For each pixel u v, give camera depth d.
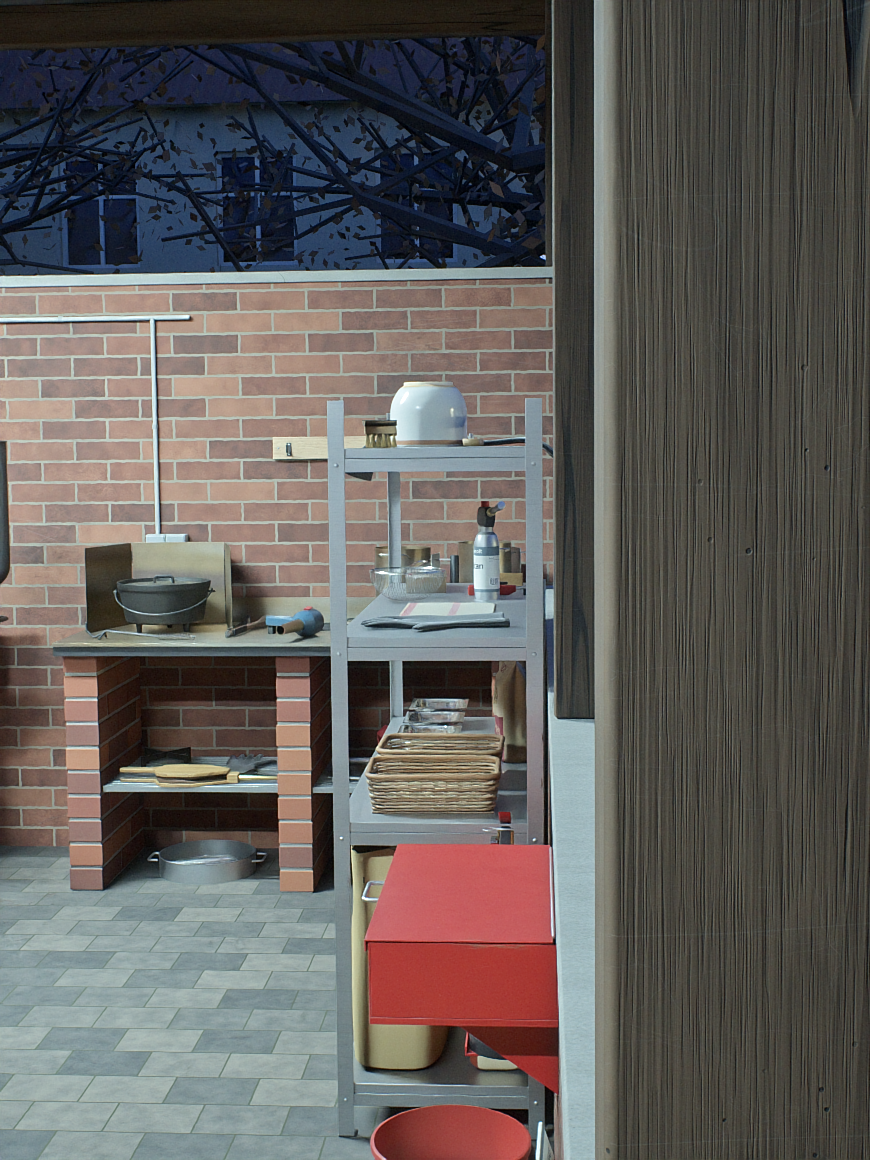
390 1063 3.393
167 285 5.619
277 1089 3.607
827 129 0.629
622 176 0.636
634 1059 0.669
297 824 5.169
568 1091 1.224
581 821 2.099
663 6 0.629
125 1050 3.850
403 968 2.343
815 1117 0.666
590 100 2.774
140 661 5.751
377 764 3.545
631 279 0.640
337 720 3.273
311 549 5.669
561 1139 2.100
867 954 0.658
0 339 5.679
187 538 5.682
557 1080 2.422
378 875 3.360
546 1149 1.209
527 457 3.196
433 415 3.799
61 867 5.540
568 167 2.787
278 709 5.138
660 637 0.652
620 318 0.642
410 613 3.638
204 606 5.411
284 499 5.659
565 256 2.801
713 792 0.656
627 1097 0.671
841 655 0.648
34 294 5.656
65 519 5.722
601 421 0.673
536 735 3.247
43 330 5.665
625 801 0.659
